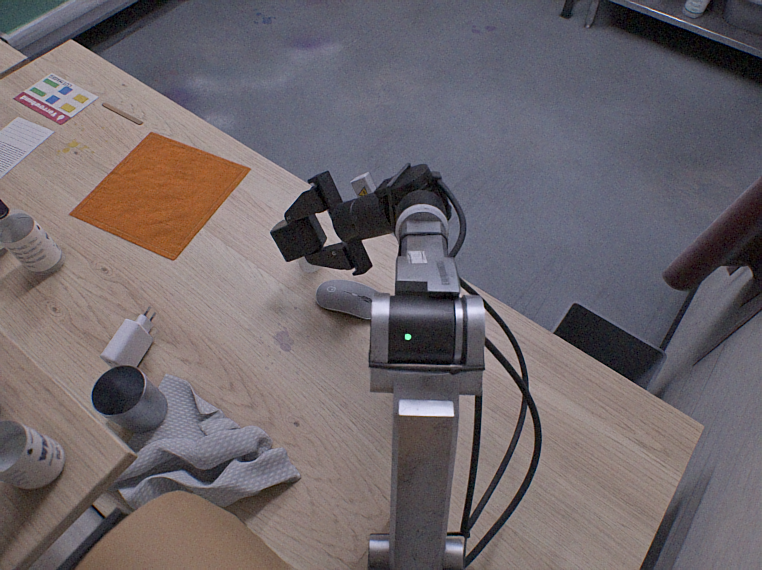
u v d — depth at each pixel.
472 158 2.273
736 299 1.259
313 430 0.762
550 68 2.585
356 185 0.761
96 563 0.278
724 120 2.399
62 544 0.513
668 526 0.817
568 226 2.085
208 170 1.020
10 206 0.974
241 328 0.846
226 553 0.299
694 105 2.450
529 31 2.739
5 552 0.375
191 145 1.056
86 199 0.982
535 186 2.192
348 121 2.389
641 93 2.492
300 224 0.767
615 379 0.803
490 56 2.632
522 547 0.684
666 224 2.091
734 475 0.714
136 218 0.957
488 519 0.701
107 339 0.835
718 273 1.651
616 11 2.832
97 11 2.531
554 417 0.772
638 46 2.677
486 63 2.604
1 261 0.911
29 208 0.971
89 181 1.006
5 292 0.879
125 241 0.934
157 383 0.798
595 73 2.567
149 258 0.915
